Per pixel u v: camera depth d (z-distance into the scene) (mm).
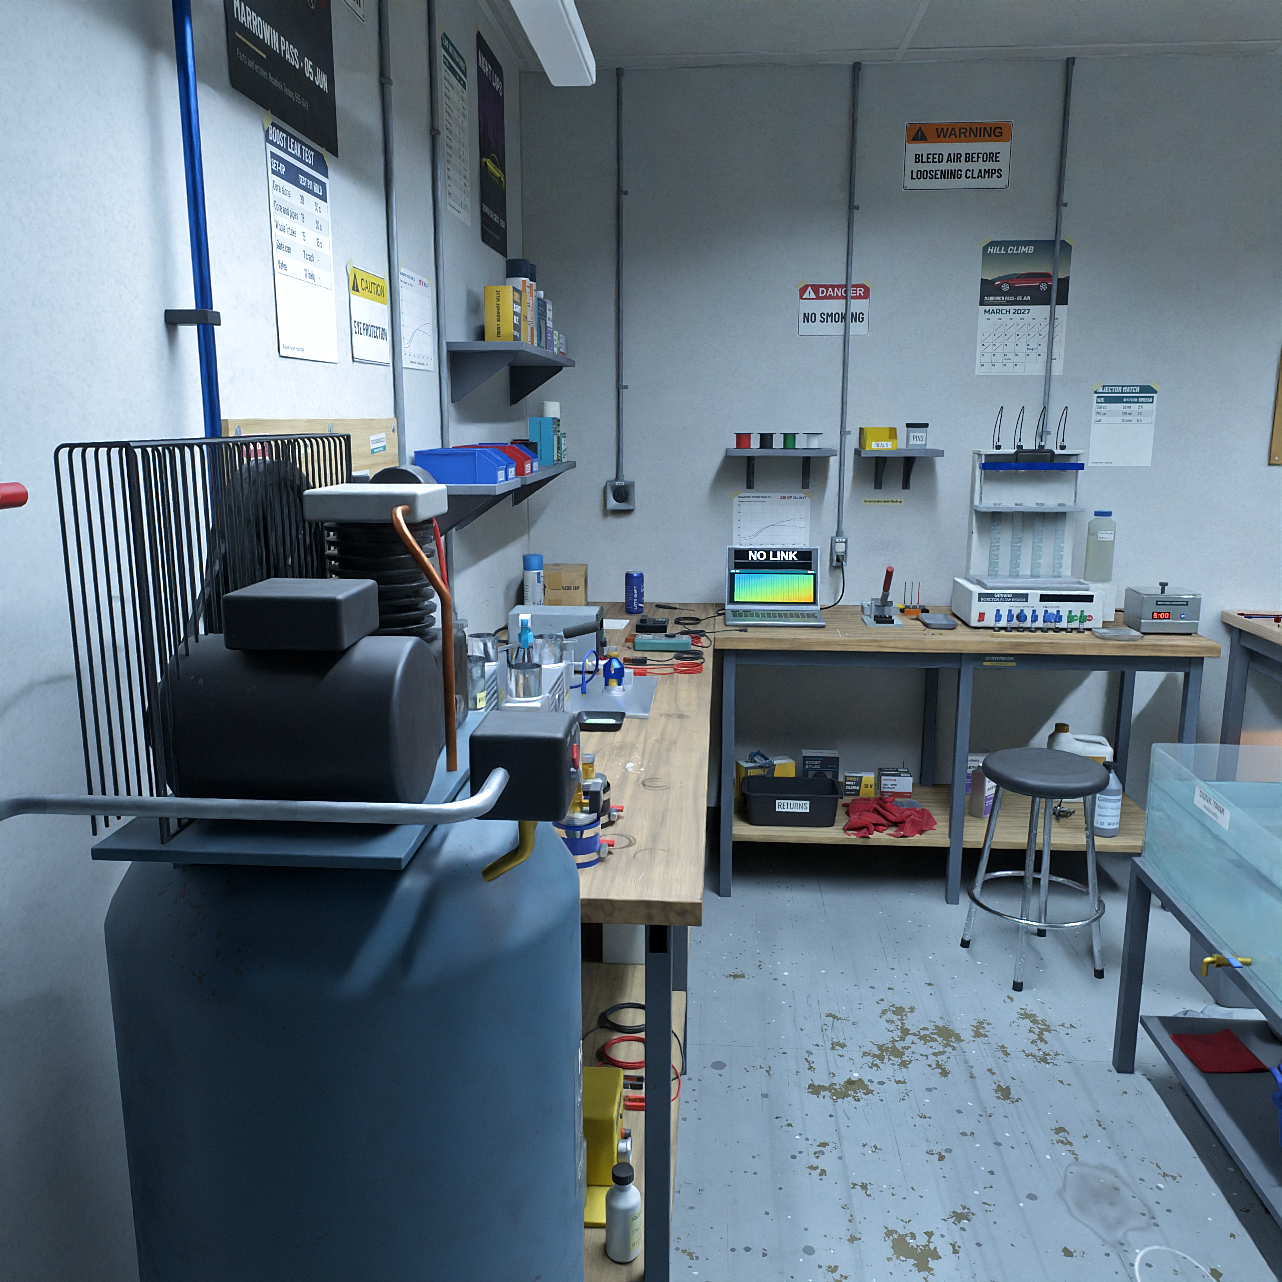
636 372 3986
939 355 3895
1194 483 3915
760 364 3947
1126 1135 2486
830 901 3684
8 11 1107
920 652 3505
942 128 3746
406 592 1244
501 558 3641
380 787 980
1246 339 3808
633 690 2763
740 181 3831
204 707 975
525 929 1087
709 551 4094
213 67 1549
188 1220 1053
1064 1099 2617
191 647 1013
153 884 1063
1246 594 3977
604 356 3983
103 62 1276
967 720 3532
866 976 3191
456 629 1343
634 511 4086
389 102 2300
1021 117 3723
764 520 4054
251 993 980
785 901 3684
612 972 2757
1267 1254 2133
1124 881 3843
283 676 981
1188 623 3503
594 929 2988
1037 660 3482
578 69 2171
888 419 3951
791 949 3352
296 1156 1008
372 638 1026
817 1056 2792
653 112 3808
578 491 4087
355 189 2151
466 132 3051
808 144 3790
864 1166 2383
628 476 4062
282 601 966
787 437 3844
